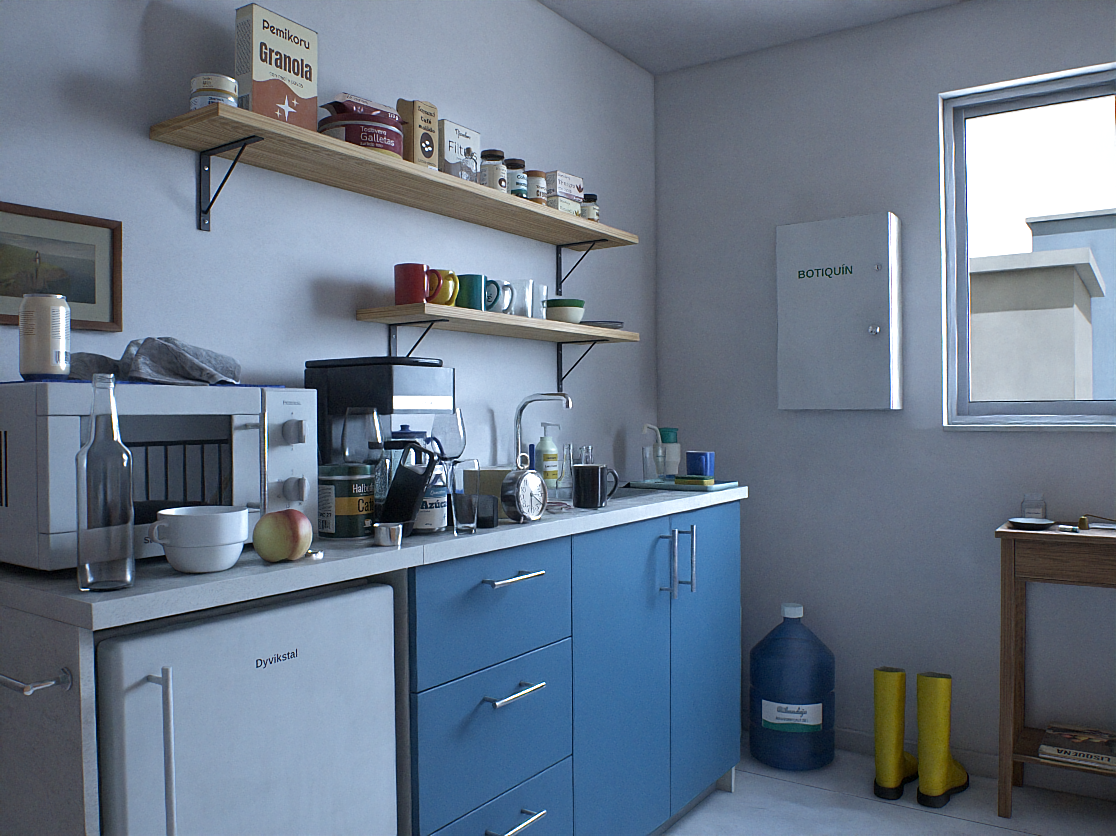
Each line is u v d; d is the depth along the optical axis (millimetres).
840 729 2901
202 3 1737
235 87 1624
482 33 2461
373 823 1407
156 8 1656
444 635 1525
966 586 2688
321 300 1992
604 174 2993
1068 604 2528
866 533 2860
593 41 2940
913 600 2778
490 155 2332
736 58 3098
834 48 2901
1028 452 2587
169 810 1070
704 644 2376
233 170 1801
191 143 1677
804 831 2325
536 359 2668
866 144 2847
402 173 1914
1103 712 2476
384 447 1786
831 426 2923
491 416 2491
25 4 1457
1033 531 2336
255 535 1270
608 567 1970
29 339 1215
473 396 2427
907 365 2783
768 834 2313
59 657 1053
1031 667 2584
